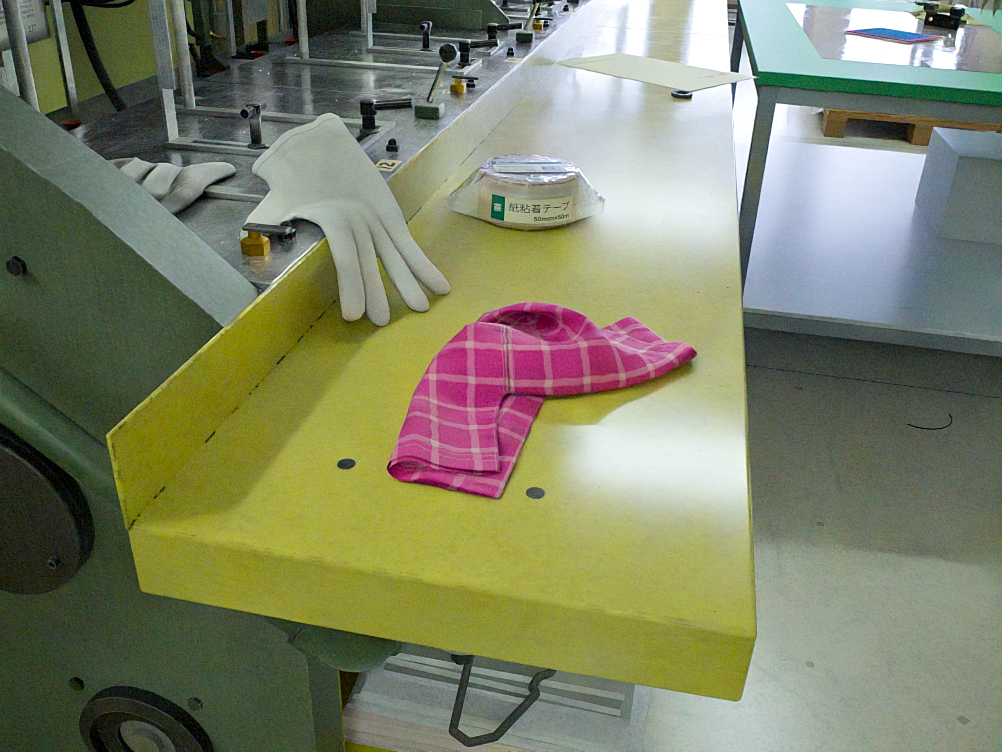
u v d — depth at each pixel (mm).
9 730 901
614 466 582
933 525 1822
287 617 520
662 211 1030
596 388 655
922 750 1338
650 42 2103
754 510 1846
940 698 1427
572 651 487
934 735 1363
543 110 1448
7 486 702
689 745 1336
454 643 502
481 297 804
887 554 1737
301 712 790
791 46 2209
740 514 542
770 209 2815
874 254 2506
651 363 676
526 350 650
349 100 1194
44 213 603
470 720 913
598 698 912
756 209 2044
